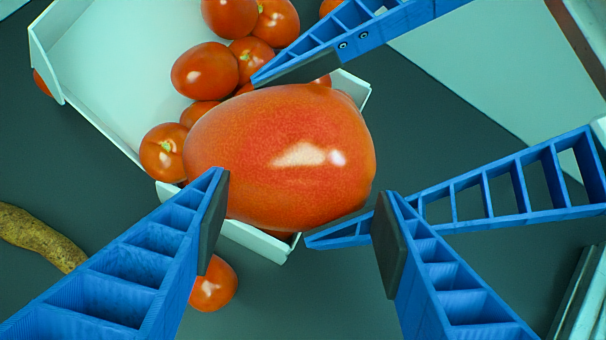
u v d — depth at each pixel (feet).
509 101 1.945
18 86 1.705
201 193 0.369
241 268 1.631
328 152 0.459
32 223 1.462
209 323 1.547
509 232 1.892
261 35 1.571
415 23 0.546
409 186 1.876
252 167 0.465
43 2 1.845
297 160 0.457
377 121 1.955
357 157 0.475
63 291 0.243
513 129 2.048
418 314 0.299
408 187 1.874
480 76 1.937
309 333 1.599
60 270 1.516
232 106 0.498
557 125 1.893
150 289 0.250
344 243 0.486
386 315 1.673
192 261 0.320
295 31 1.615
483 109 2.063
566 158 1.994
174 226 0.349
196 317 1.546
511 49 1.756
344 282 1.685
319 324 1.616
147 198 1.653
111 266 0.284
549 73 1.737
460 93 2.073
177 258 0.281
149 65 1.373
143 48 1.347
